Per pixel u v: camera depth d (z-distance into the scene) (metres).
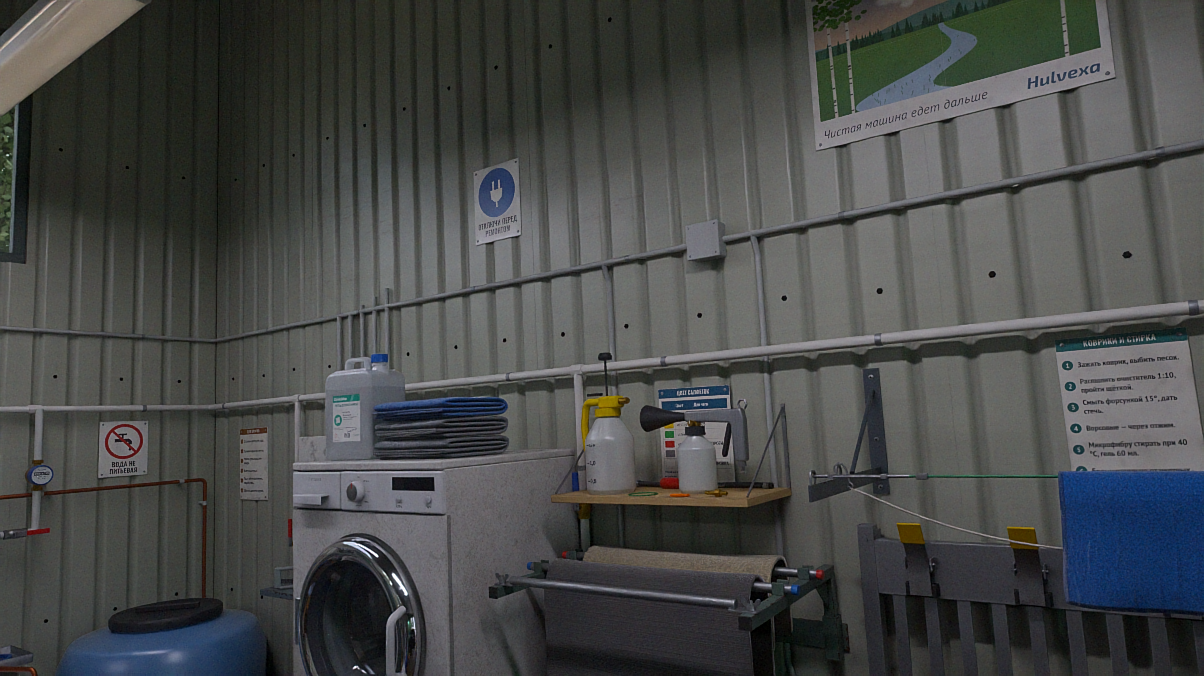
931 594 1.513
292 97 3.161
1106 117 1.474
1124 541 1.058
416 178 2.678
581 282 2.206
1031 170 1.544
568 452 2.107
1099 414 1.446
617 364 2.049
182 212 3.335
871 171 1.734
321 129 3.044
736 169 1.935
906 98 1.695
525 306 2.324
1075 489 1.098
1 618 2.666
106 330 3.047
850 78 1.773
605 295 2.154
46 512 2.808
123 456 3.035
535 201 2.330
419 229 2.655
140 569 3.045
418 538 1.758
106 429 2.996
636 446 2.057
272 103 3.268
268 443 3.099
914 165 1.678
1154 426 1.396
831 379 1.757
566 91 2.296
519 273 2.365
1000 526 1.535
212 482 3.316
